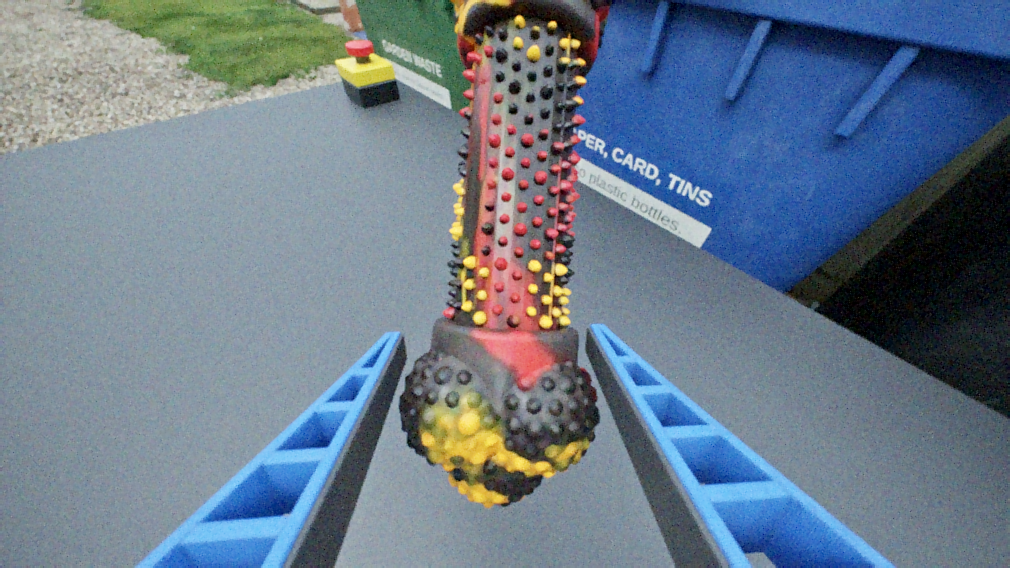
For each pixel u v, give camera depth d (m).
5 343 0.240
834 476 0.197
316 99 0.553
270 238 0.322
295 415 0.212
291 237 0.324
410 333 0.255
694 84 0.354
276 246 0.315
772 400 0.227
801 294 1.285
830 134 0.292
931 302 0.379
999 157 0.504
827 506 0.187
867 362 0.249
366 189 0.382
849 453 0.206
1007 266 0.307
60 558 0.164
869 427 0.217
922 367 0.346
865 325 0.497
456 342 0.080
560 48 0.090
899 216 0.968
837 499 0.189
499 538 0.173
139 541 0.169
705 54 0.333
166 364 0.232
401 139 0.466
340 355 0.241
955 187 0.580
